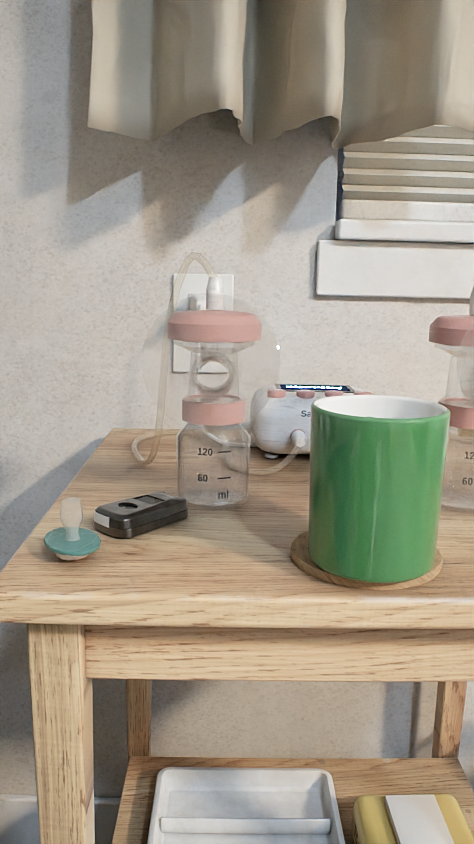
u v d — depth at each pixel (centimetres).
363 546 38.3
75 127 76.8
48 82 75.7
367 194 82.7
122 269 80.0
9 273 80.1
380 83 69.8
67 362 82.3
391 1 67.4
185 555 44.2
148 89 72.1
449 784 80.4
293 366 82.5
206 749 93.3
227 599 38.6
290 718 92.3
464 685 83.6
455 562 43.7
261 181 78.1
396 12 66.8
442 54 61.3
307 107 62.8
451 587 40.1
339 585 40.2
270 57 71.0
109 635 41.9
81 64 75.4
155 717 92.2
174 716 92.2
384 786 80.1
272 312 81.1
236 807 76.2
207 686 91.2
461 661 42.4
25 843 95.1
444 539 47.6
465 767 94.1
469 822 74.4
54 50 75.0
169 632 41.9
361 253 78.7
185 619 38.8
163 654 42.2
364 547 38.3
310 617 38.8
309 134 77.0
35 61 75.3
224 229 79.2
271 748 93.3
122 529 46.4
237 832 72.3
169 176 77.9
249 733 92.8
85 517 50.8
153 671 42.4
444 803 69.9
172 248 79.6
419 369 82.6
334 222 79.0
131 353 82.1
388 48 68.5
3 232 79.1
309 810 75.9
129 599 38.6
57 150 77.3
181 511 50.2
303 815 75.2
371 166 82.9
